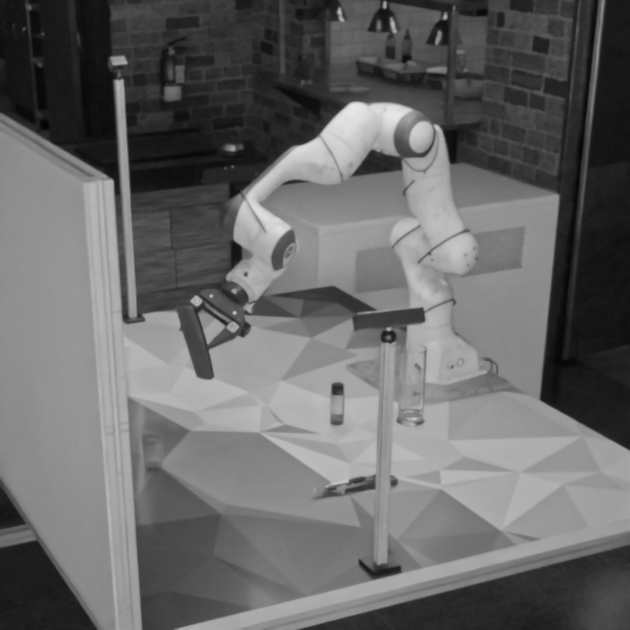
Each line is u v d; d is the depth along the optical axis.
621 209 5.537
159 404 3.216
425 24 7.907
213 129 7.964
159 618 2.315
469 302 4.686
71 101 7.974
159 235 4.883
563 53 5.215
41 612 3.937
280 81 6.936
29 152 2.101
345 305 3.891
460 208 4.500
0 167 2.296
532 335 4.873
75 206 1.930
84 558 2.332
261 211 2.881
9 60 11.233
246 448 2.969
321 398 3.233
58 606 3.967
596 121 5.272
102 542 2.194
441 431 3.037
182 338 3.651
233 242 5.006
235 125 8.010
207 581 2.430
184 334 2.903
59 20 7.927
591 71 5.177
